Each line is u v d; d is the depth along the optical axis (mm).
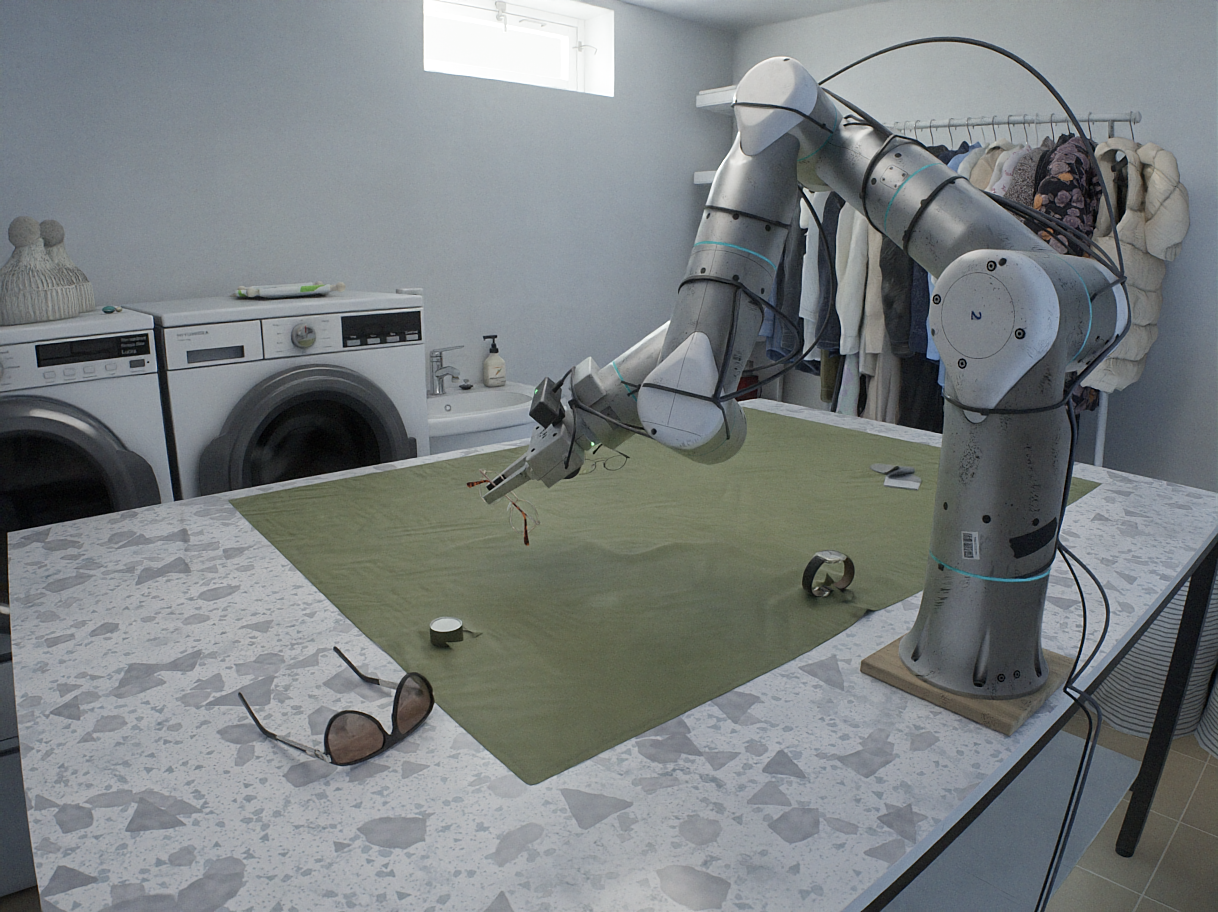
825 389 2586
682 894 524
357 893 517
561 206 2822
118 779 616
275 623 921
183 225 2008
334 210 2284
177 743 675
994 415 690
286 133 2138
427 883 531
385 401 1808
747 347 908
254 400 1606
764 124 878
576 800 626
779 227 906
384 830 583
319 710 744
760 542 1187
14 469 1736
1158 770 1527
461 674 818
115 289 1925
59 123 1739
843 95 2884
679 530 1249
